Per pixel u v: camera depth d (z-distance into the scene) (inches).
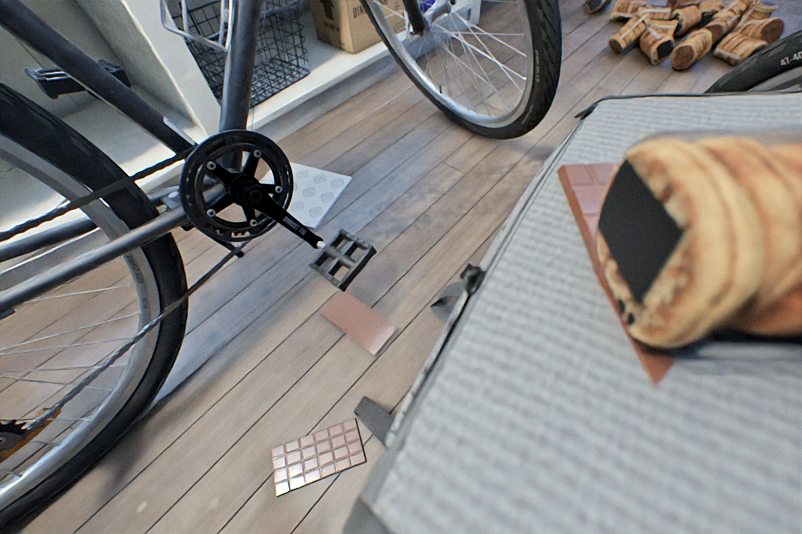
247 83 19.73
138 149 37.06
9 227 30.89
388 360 26.26
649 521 4.59
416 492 5.19
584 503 4.80
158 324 22.08
